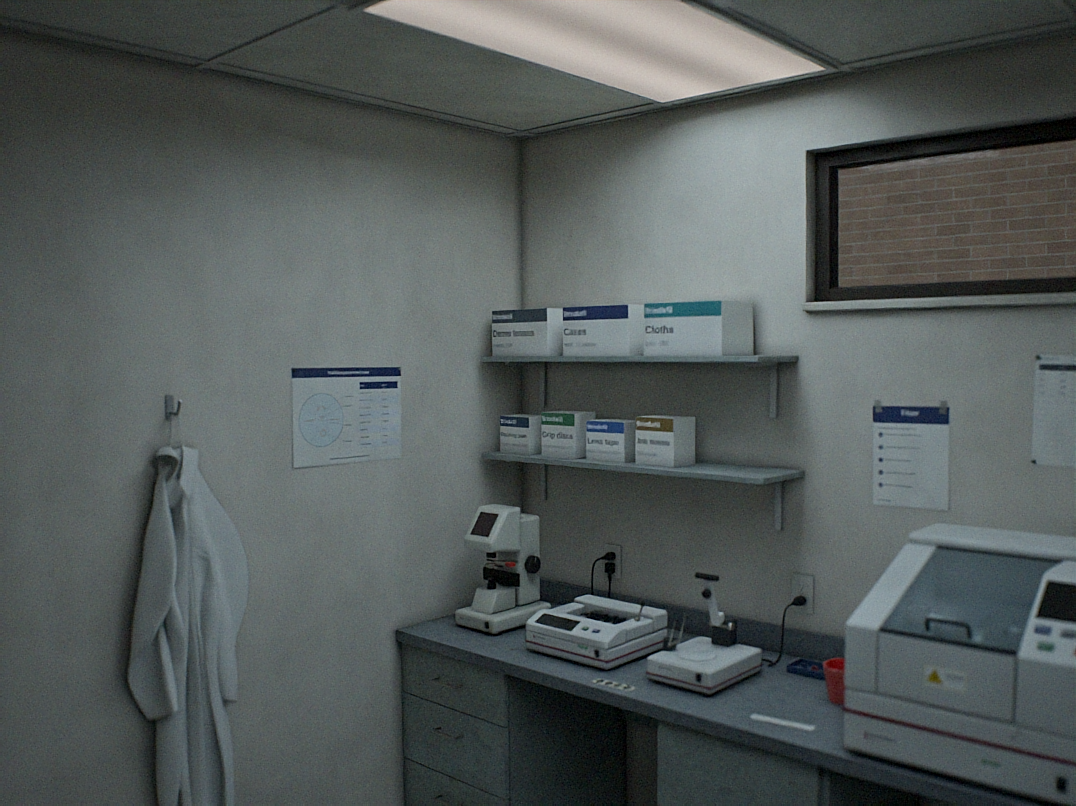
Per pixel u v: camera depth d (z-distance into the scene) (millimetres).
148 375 2594
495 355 3444
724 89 2899
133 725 2585
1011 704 1936
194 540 2624
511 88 2923
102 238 2490
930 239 6120
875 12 2250
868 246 6400
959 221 5991
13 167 2320
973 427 2558
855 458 2787
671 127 3162
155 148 2586
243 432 2811
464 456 3457
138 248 2562
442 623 3316
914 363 2659
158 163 2594
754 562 3025
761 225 2959
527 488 3667
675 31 2366
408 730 3255
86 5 2150
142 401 2584
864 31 2389
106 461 2516
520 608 3276
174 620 2548
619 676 2757
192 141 2664
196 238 2684
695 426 3152
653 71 2710
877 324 2726
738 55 2560
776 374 2937
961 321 2567
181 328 2660
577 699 3189
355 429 3103
